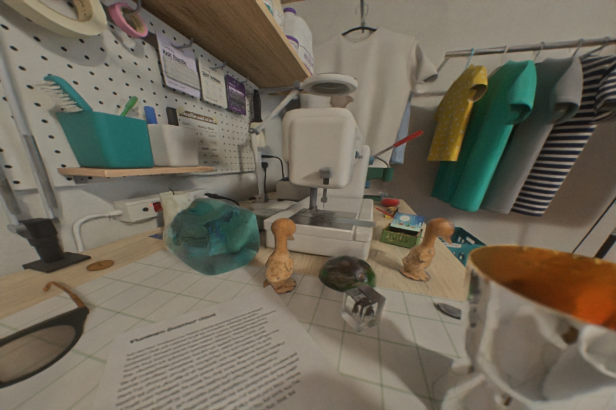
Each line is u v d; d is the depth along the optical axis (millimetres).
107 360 161
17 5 222
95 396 137
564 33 933
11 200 242
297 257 342
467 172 847
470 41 1021
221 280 271
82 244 345
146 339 180
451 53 832
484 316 97
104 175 276
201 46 508
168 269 293
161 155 384
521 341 84
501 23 971
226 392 141
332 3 1101
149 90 400
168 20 414
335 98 893
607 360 67
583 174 1101
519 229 1278
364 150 518
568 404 82
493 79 778
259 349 174
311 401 138
